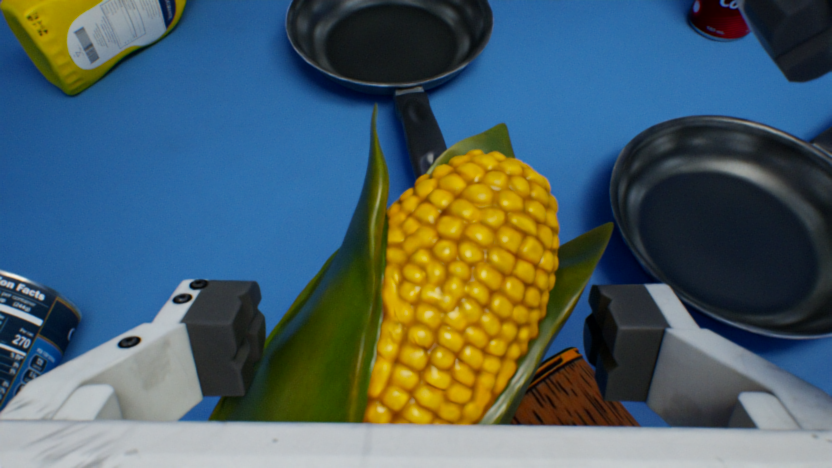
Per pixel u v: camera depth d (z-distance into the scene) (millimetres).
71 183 474
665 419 103
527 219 105
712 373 91
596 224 454
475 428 67
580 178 481
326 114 523
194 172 481
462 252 101
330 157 492
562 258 127
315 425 68
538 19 607
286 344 110
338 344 100
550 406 280
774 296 413
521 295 104
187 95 535
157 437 65
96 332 397
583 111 527
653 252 434
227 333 101
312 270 427
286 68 559
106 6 501
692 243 438
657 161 475
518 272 104
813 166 452
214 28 594
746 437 66
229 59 566
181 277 423
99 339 394
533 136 509
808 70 89
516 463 62
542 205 110
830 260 427
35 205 460
